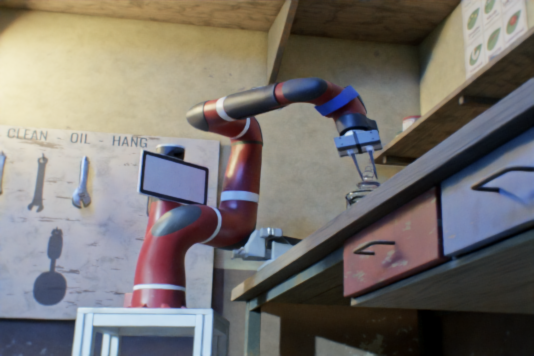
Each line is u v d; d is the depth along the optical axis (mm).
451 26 3216
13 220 2956
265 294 2700
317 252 2099
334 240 1957
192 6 3219
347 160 3284
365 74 3434
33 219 2969
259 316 2908
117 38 3298
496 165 1263
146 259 2513
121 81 3237
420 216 1519
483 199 1291
